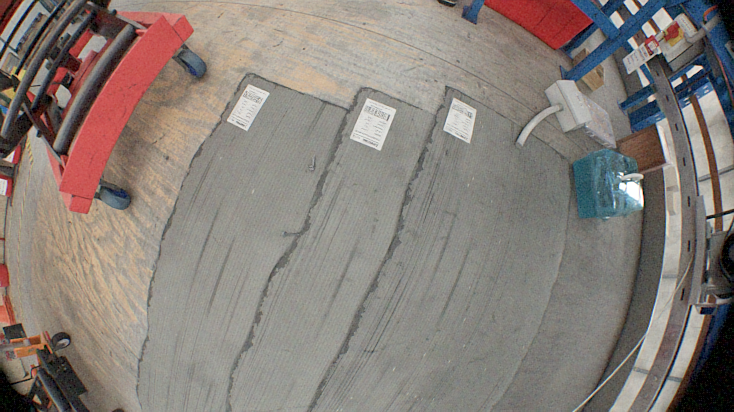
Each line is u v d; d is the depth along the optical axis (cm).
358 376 35.3
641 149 40.5
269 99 50.4
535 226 44.8
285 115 49.5
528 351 36.6
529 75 57.9
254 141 47.7
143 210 42.5
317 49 55.1
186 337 35.2
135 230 41.0
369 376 35.3
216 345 35.6
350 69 53.6
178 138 47.6
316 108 50.1
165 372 31.0
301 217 44.1
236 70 52.9
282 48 55.0
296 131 48.6
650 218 42.1
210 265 40.5
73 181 22.3
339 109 50.3
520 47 61.4
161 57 34.5
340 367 35.7
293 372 35.1
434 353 37.1
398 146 48.2
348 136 48.4
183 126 48.4
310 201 45.0
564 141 52.4
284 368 35.3
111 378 24.9
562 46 64.5
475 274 41.8
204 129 48.4
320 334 37.9
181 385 30.6
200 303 38.0
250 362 35.0
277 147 47.5
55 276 30.9
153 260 39.6
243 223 43.2
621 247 43.7
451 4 62.1
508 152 49.3
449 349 37.3
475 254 42.9
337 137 48.6
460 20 62.0
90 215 40.1
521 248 43.4
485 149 48.9
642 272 37.3
